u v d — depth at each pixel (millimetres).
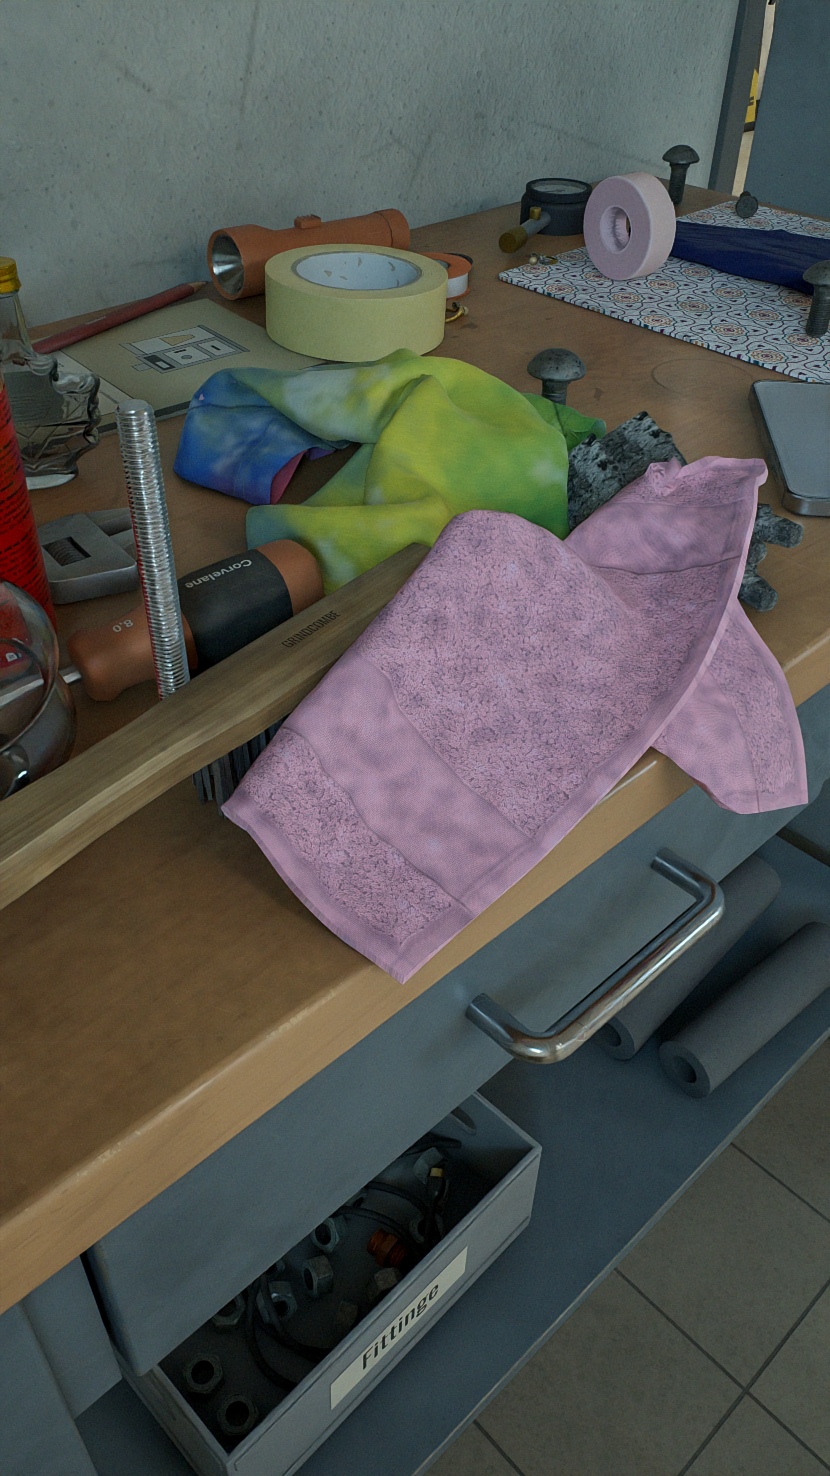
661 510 481
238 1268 414
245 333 731
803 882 1228
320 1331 847
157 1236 362
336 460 599
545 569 417
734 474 486
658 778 422
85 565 488
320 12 797
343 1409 795
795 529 484
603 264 828
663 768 421
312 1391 726
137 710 432
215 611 433
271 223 851
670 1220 1160
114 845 376
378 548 476
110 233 767
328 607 409
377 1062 413
